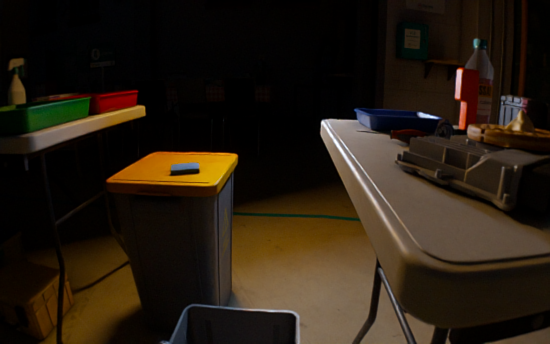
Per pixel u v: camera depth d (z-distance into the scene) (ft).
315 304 4.151
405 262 0.670
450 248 0.665
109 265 4.725
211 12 20.392
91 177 9.153
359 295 4.324
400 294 0.689
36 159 3.397
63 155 11.901
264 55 21.053
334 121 2.755
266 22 20.509
